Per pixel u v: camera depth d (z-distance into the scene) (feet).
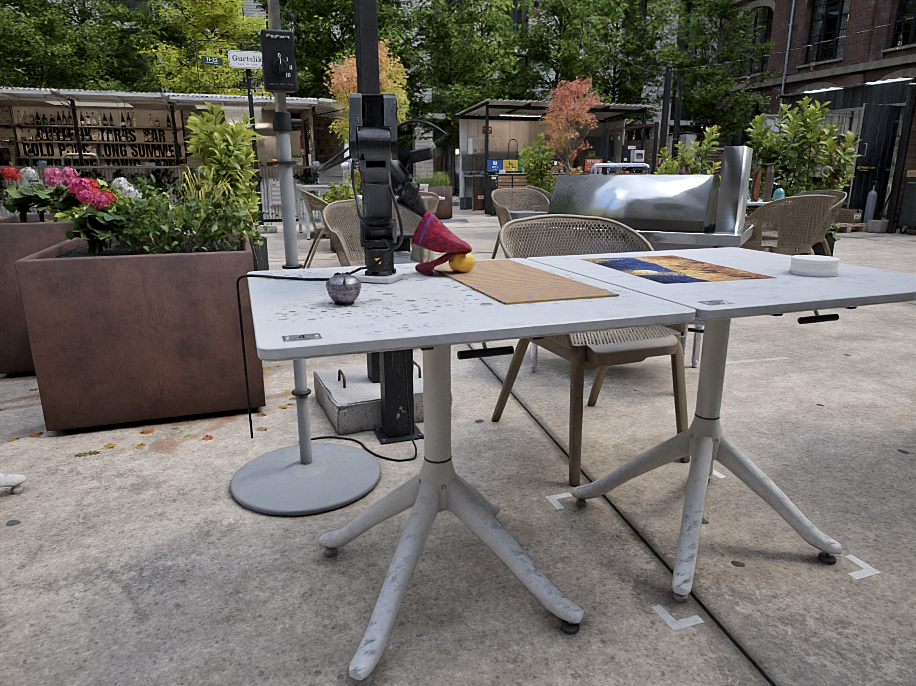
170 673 4.147
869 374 10.213
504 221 19.874
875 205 34.063
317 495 6.238
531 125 55.302
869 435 7.857
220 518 6.003
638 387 9.621
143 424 8.247
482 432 7.971
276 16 5.541
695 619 4.633
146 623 4.607
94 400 7.870
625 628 4.547
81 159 37.475
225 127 17.287
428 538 5.668
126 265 7.610
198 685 4.049
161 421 8.345
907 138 31.962
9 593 4.939
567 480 6.728
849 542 5.594
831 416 8.468
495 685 4.045
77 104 42.090
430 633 4.501
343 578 5.113
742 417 8.440
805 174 19.727
